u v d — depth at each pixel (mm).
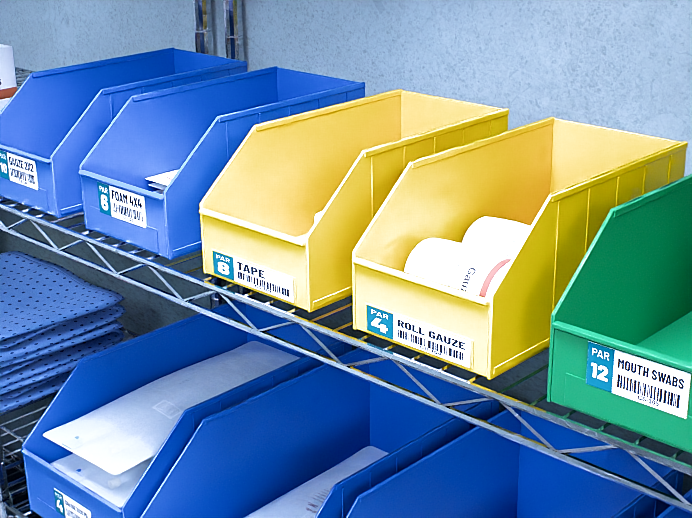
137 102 1206
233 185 1073
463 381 861
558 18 1253
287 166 1119
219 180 1059
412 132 1218
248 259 1023
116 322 1846
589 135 1068
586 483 1308
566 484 1329
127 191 1124
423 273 942
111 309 1857
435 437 1291
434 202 988
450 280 924
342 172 1178
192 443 1310
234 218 1023
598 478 1294
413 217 971
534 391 1416
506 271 844
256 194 1097
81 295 1853
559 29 1256
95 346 1820
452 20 1354
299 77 1315
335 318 1636
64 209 1234
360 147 1189
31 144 1344
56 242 2116
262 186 1101
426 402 893
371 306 927
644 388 765
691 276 948
